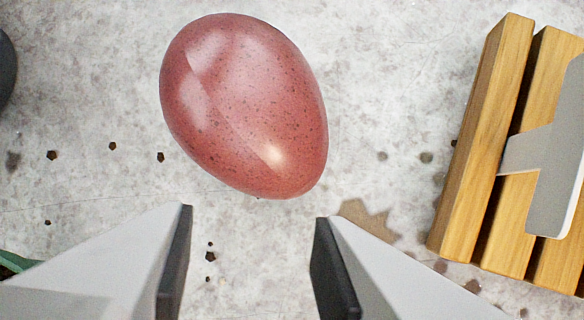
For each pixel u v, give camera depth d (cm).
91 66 26.2
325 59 25.7
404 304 5.8
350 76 25.5
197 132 20.3
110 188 25.7
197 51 20.2
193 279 25.1
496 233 21.3
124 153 25.8
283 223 25.1
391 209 25.0
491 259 21.2
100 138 25.9
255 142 20.1
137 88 26.0
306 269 24.9
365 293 6.8
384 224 24.9
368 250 7.8
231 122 19.8
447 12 25.6
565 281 21.0
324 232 9.1
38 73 26.3
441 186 24.9
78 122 26.0
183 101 20.3
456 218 21.4
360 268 7.2
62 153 25.9
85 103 26.1
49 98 26.2
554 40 21.8
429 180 25.0
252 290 25.0
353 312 6.8
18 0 26.7
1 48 24.4
